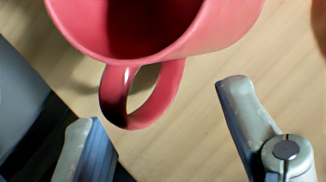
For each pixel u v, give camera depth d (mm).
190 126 285
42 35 314
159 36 271
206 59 274
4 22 324
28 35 318
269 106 265
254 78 266
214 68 273
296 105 259
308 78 255
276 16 256
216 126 278
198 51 216
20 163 1048
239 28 234
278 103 263
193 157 287
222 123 277
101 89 206
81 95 310
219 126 278
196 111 282
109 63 187
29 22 316
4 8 322
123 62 185
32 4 313
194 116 283
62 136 852
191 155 287
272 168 126
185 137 287
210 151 282
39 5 311
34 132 1151
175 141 290
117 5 248
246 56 265
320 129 256
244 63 266
